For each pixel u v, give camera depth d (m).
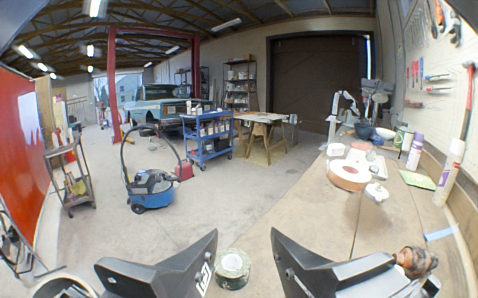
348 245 0.259
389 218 0.295
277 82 5.202
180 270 0.056
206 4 4.026
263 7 3.891
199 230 1.403
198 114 2.276
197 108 2.242
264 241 0.306
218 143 2.700
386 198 0.354
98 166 2.599
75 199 1.325
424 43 0.406
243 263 0.210
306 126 4.971
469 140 0.154
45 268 0.487
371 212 0.336
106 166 2.620
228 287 0.199
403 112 1.040
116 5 2.298
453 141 0.204
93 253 0.917
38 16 1.161
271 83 5.202
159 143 3.998
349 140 1.013
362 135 0.996
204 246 0.081
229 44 5.736
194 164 2.807
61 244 0.844
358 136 1.045
